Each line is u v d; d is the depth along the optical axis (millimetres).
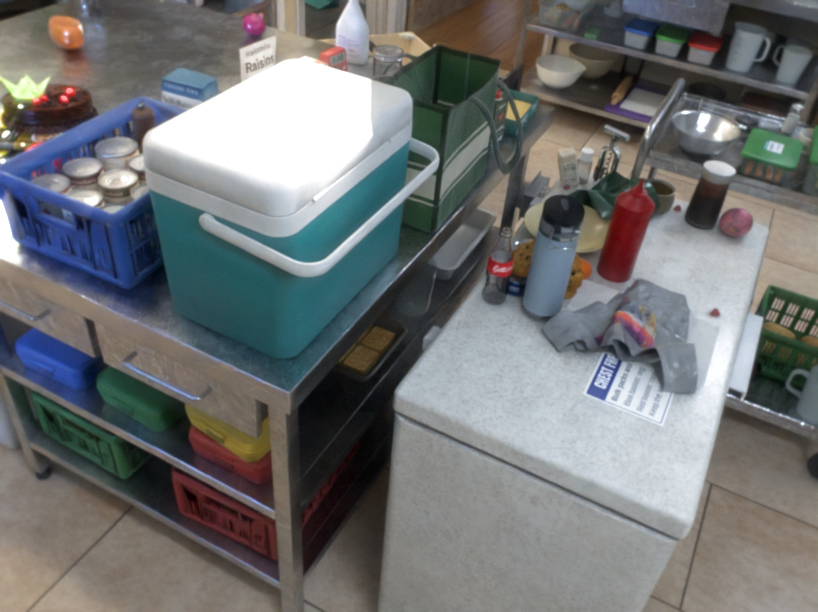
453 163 1600
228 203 1118
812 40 3856
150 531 2011
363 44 2278
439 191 1559
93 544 1969
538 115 2140
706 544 2121
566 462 1228
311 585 1928
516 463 1271
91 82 2072
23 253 1458
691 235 1800
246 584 1915
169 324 1334
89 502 2064
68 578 1889
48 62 2151
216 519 1795
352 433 1739
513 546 1401
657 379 1397
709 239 1792
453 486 1389
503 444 1261
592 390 1361
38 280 1418
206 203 1142
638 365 1423
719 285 1649
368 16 4947
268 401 1271
